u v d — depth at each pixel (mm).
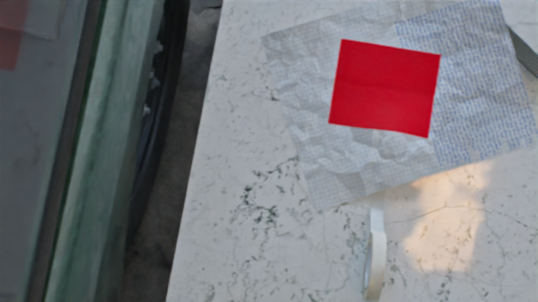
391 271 1279
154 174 1878
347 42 1298
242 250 1281
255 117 1292
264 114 1292
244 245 1281
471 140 1290
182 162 2000
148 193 1842
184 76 2010
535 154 1290
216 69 1296
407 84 1294
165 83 1907
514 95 1291
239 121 1292
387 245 1282
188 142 2002
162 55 1884
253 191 1286
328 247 1281
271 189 1286
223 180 1287
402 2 1300
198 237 1282
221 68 1296
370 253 1263
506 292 1278
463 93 1294
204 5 2019
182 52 1931
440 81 1295
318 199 1285
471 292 1278
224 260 1280
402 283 1279
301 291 1277
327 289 1278
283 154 1289
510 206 1285
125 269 1986
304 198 1285
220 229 1282
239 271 1279
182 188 1997
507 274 1280
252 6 1302
